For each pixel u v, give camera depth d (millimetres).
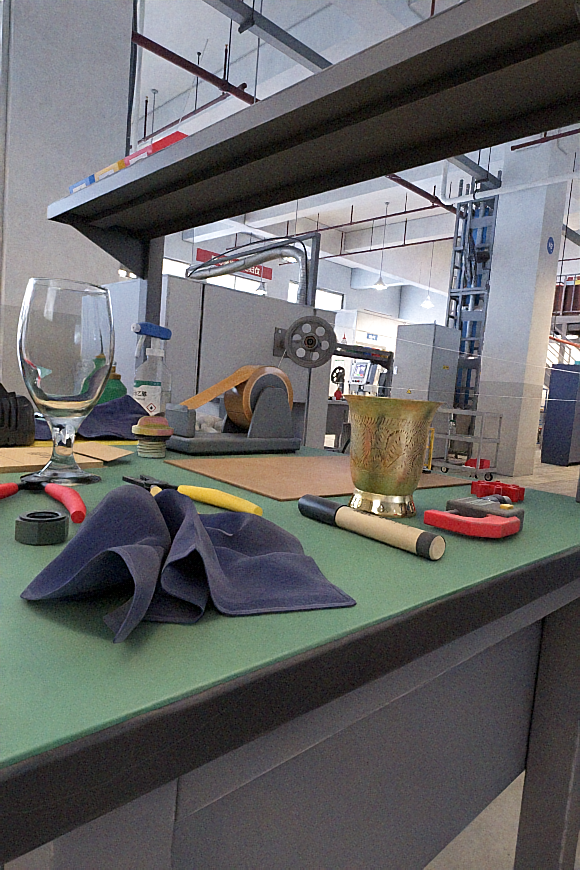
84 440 813
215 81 5588
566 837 596
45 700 170
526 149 6876
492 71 552
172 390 2019
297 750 273
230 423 861
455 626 301
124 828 205
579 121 610
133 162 969
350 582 299
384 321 13473
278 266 14908
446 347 7513
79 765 156
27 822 148
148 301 1314
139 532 273
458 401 8129
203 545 260
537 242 6781
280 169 880
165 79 7073
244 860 326
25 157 2738
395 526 372
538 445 13349
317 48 5576
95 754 159
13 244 2747
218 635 223
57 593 226
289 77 6045
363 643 244
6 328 2771
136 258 1299
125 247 1277
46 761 150
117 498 274
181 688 183
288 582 282
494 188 7219
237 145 805
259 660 206
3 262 2751
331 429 4982
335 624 243
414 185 8023
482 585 320
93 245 3020
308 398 2515
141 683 184
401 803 445
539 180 6589
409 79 602
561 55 517
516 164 6968
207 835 303
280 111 650
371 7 4588
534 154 6805
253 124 686
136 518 274
